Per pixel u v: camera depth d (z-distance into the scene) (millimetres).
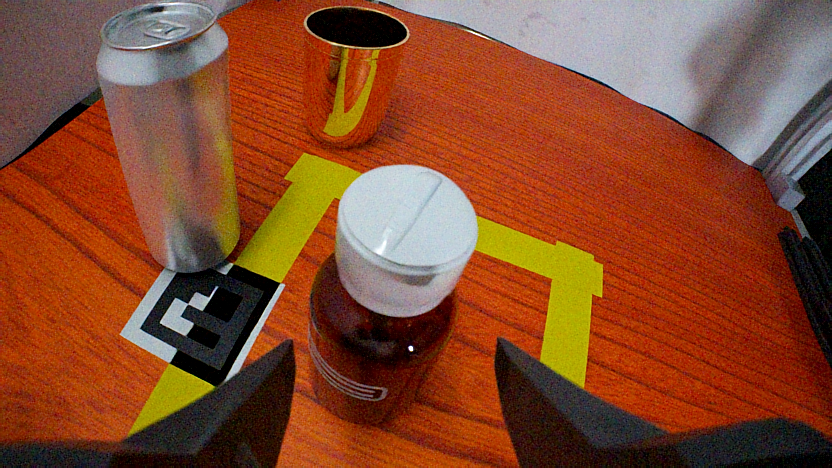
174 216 218
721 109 553
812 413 293
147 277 255
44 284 229
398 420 237
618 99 571
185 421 74
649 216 410
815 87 466
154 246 240
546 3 532
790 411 289
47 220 259
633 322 318
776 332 348
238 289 267
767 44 463
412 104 437
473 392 258
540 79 544
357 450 221
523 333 292
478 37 588
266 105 390
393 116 417
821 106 470
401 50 314
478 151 410
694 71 529
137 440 65
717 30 475
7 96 268
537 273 329
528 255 338
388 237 136
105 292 240
